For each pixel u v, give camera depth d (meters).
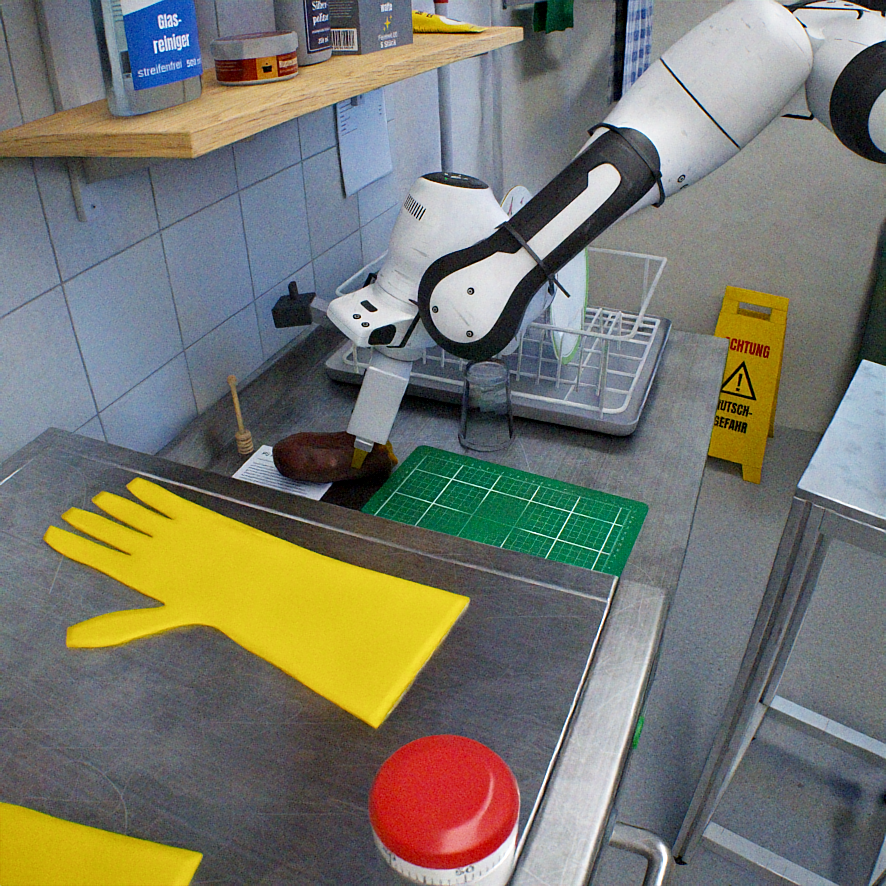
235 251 0.958
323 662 0.425
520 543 0.831
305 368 1.150
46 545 0.512
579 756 0.372
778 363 2.220
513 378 1.123
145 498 0.552
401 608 0.458
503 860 0.295
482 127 1.688
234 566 0.491
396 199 1.350
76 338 0.744
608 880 1.349
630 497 0.893
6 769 0.362
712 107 0.598
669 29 2.099
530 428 1.019
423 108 1.391
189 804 0.351
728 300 2.240
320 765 0.371
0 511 0.544
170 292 0.861
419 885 0.288
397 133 1.317
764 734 1.601
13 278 0.652
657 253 2.487
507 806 0.290
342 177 1.163
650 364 1.149
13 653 0.429
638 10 1.719
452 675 0.418
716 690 1.714
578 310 1.082
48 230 0.680
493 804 0.289
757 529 2.177
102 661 0.427
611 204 0.622
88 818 0.341
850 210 2.160
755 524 2.196
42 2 0.591
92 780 0.360
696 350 1.191
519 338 1.150
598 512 0.869
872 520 0.820
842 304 2.318
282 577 0.482
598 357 1.170
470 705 0.401
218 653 0.433
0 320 0.649
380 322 0.780
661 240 2.458
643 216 2.440
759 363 2.248
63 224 0.693
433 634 0.441
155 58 0.551
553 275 0.649
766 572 2.029
